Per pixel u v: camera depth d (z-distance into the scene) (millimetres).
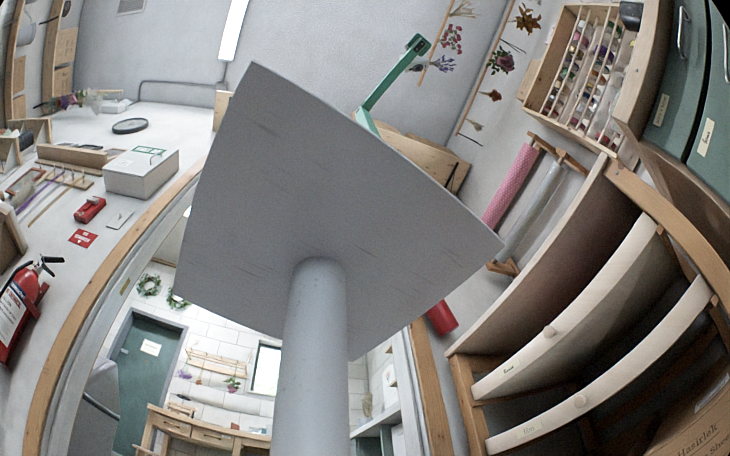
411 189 386
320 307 375
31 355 231
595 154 827
